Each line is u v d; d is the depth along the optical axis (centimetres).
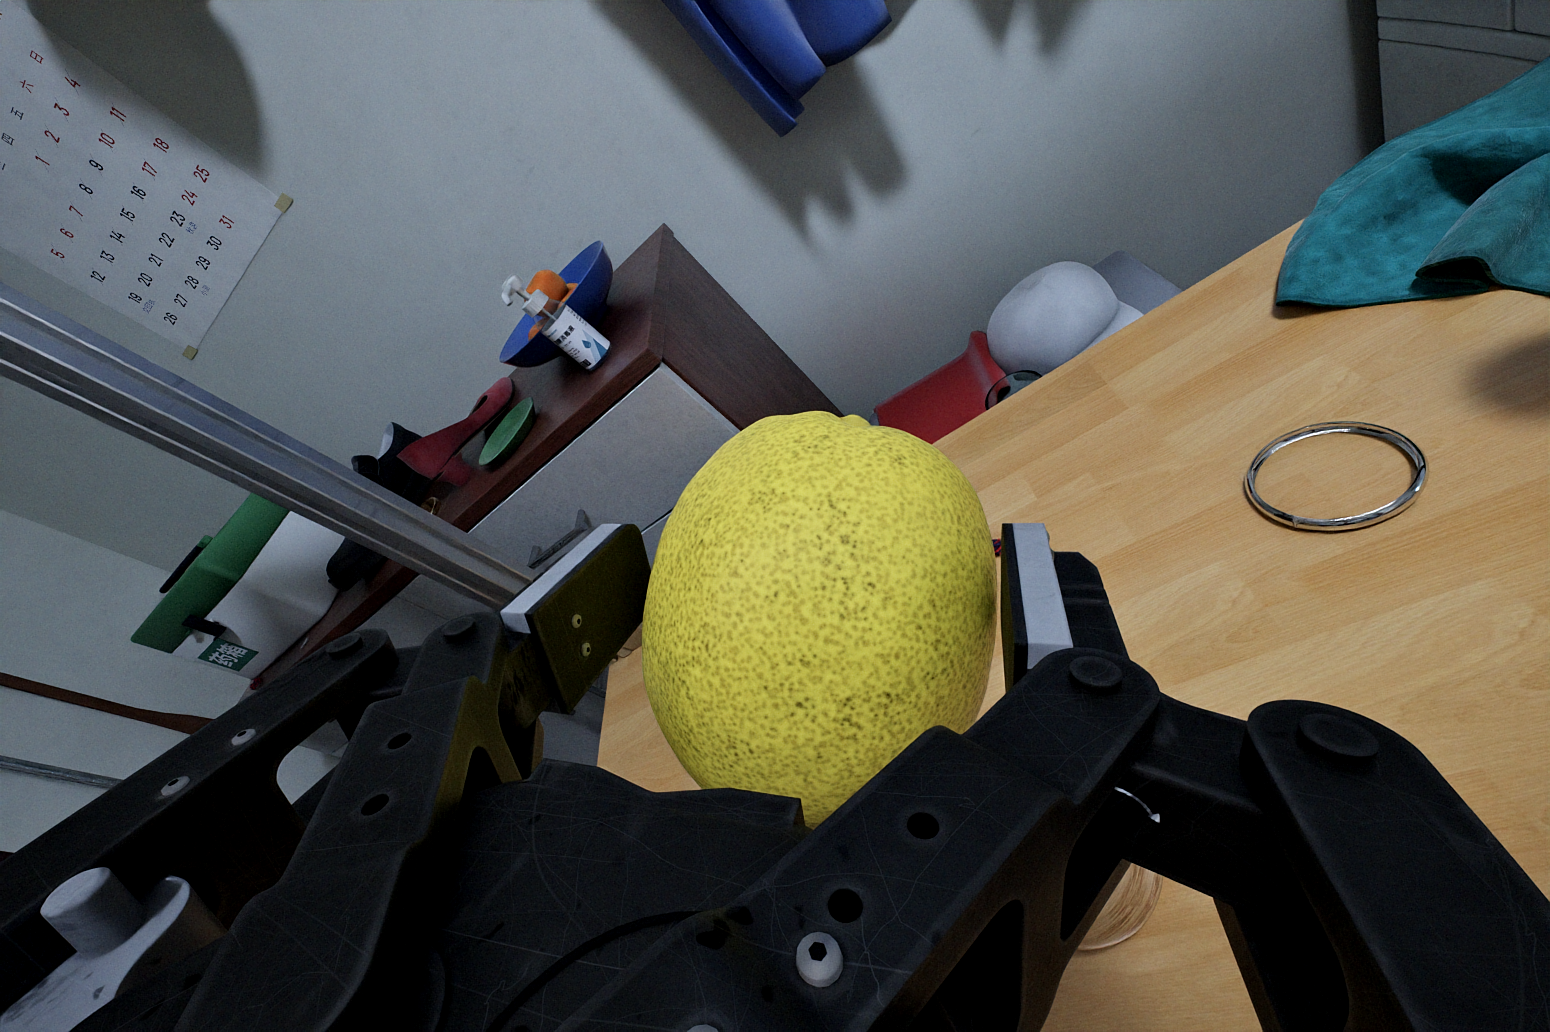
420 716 7.0
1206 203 96.8
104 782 110.8
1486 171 33.8
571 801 6.3
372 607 88.0
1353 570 30.5
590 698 109.3
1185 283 106.0
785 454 11.0
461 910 5.4
